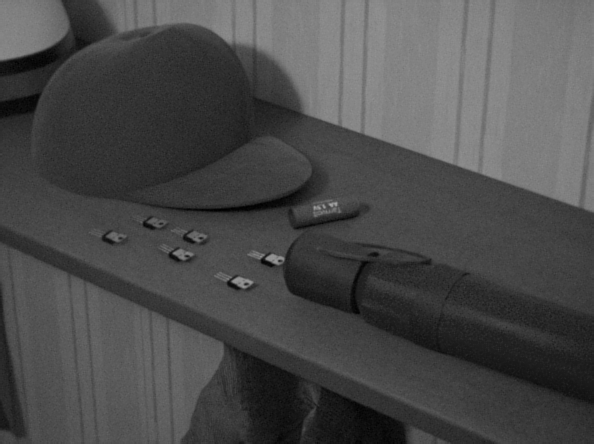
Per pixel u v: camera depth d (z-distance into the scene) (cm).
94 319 150.3
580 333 87.3
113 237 104.1
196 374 144.2
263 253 103.4
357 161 114.7
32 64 116.3
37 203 108.9
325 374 92.6
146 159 107.7
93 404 156.7
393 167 113.9
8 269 155.6
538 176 110.4
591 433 86.9
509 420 87.9
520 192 110.8
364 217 107.6
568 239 105.3
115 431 156.3
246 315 97.0
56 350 156.6
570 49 104.2
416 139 115.9
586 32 102.9
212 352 141.4
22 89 116.4
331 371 92.2
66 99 108.8
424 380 91.2
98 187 109.1
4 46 115.0
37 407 163.3
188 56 107.9
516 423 87.7
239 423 125.1
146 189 108.6
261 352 95.4
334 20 115.8
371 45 114.7
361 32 114.7
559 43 104.6
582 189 108.6
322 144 116.9
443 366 92.4
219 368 125.1
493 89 109.6
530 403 89.3
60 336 155.1
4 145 116.4
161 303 99.3
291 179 108.2
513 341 88.6
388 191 110.8
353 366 92.4
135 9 128.3
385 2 112.1
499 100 109.7
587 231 106.2
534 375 88.8
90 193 109.6
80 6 132.3
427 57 112.0
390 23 112.7
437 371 92.0
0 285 157.8
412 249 104.0
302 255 95.3
